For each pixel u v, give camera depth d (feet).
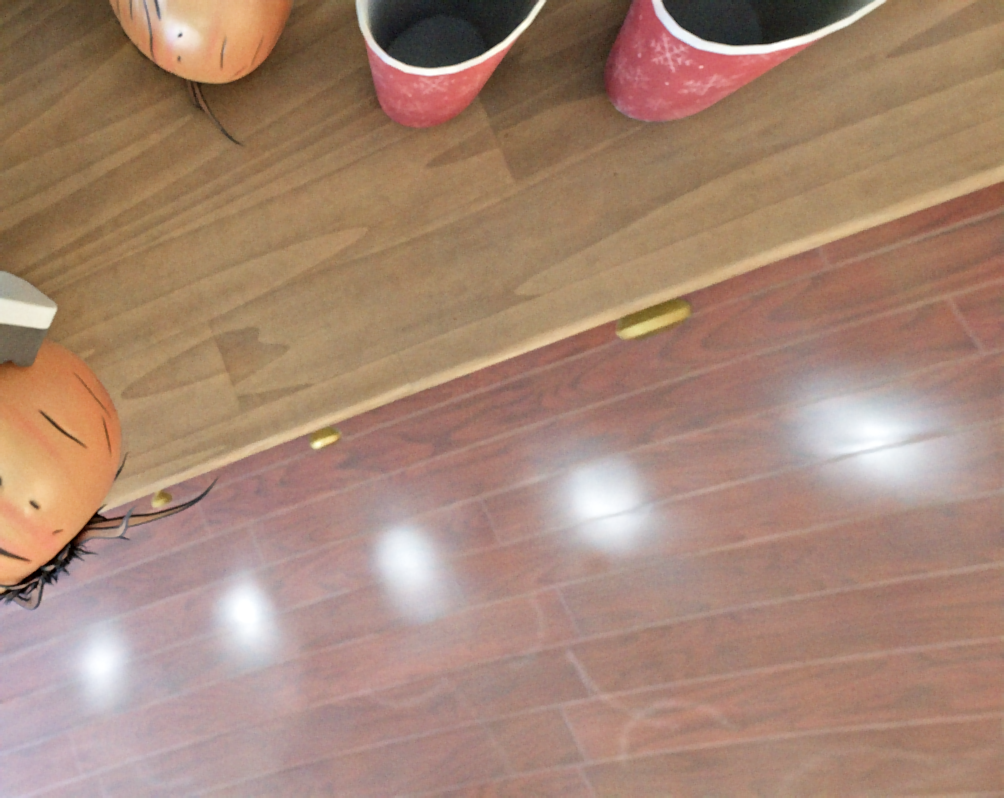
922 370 3.129
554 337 0.871
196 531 3.866
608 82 0.843
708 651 3.266
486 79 0.824
